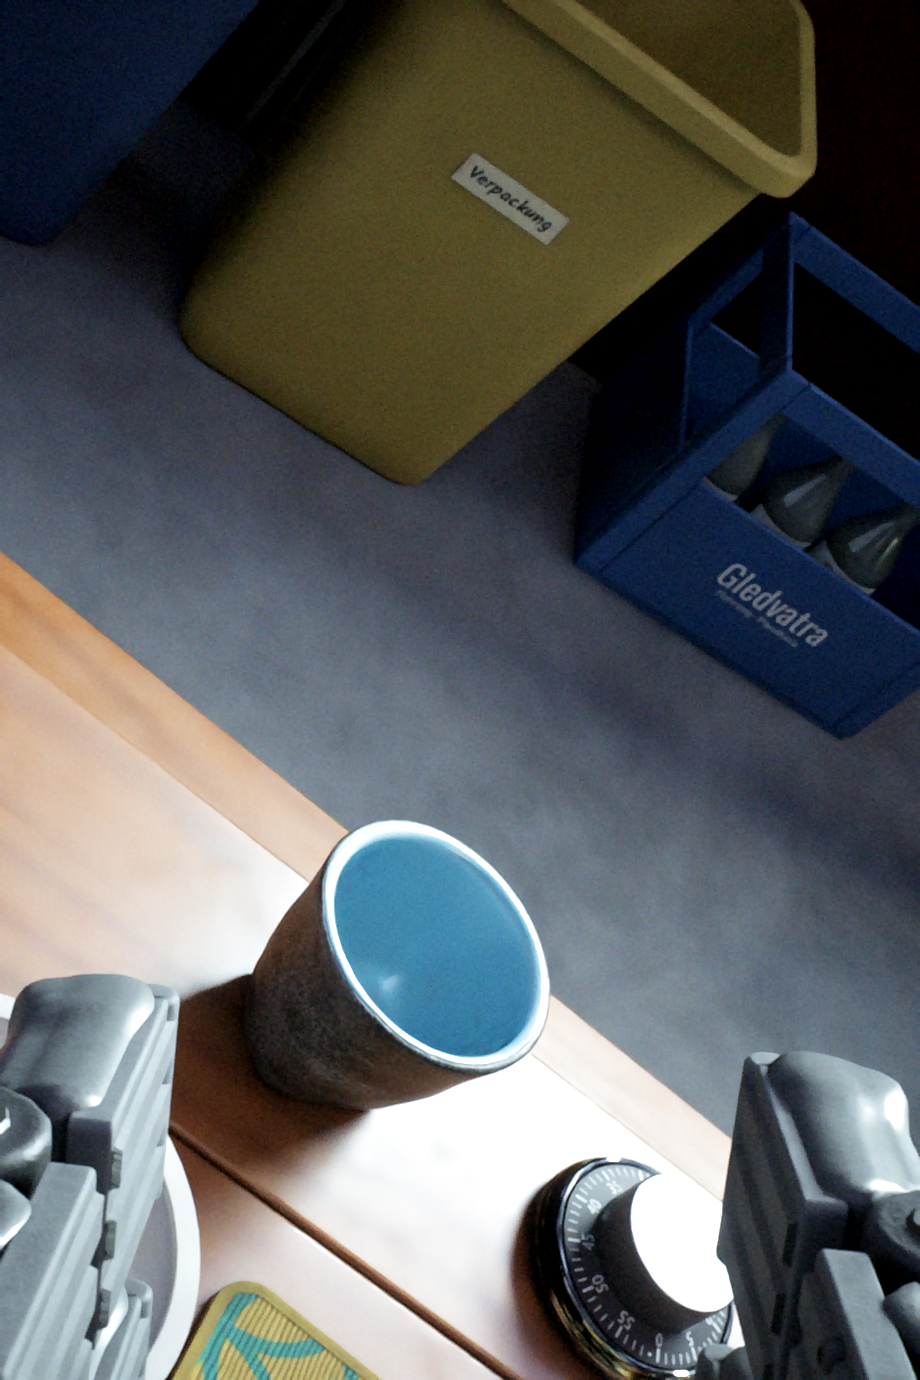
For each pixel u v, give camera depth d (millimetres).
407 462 2266
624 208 2010
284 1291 684
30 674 763
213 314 2172
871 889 2410
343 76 2048
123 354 2145
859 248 2494
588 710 2279
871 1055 2245
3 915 699
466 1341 717
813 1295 154
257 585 2075
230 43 2401
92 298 2164
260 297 2140
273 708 1995
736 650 2457
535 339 2130
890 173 2425
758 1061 188
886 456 2252
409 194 2031
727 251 2516
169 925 738
